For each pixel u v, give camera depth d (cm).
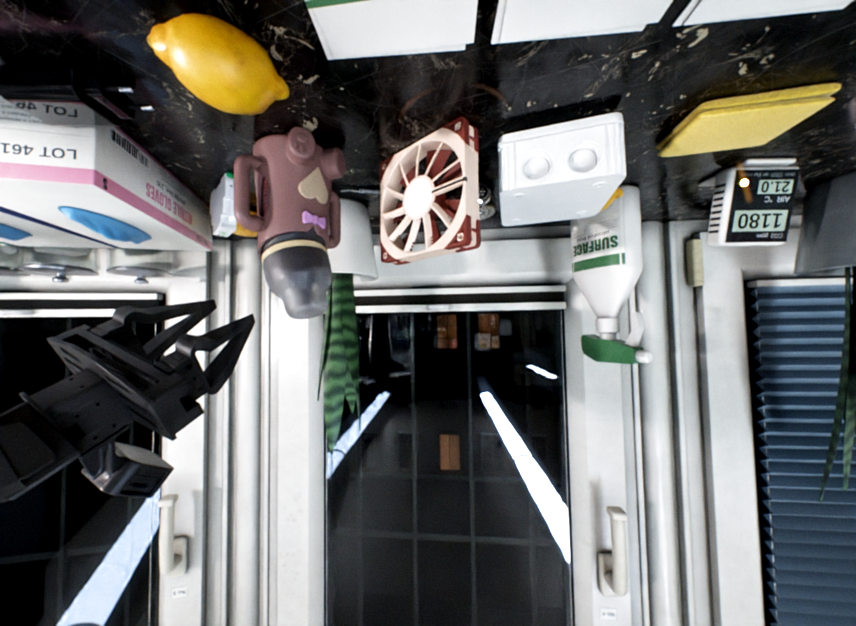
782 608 53.0
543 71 23.3
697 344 57.0
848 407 42.9
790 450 54.9
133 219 34.3
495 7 18.6
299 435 62.2
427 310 60.7
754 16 19.2
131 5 18.1
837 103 27.3
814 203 43.3
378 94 25.4
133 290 63.4
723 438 54.4
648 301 58.1
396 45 20.6
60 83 21.6
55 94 21.8
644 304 58.4
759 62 22.8
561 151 28.0
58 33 19.8
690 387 57.1
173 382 21.2
